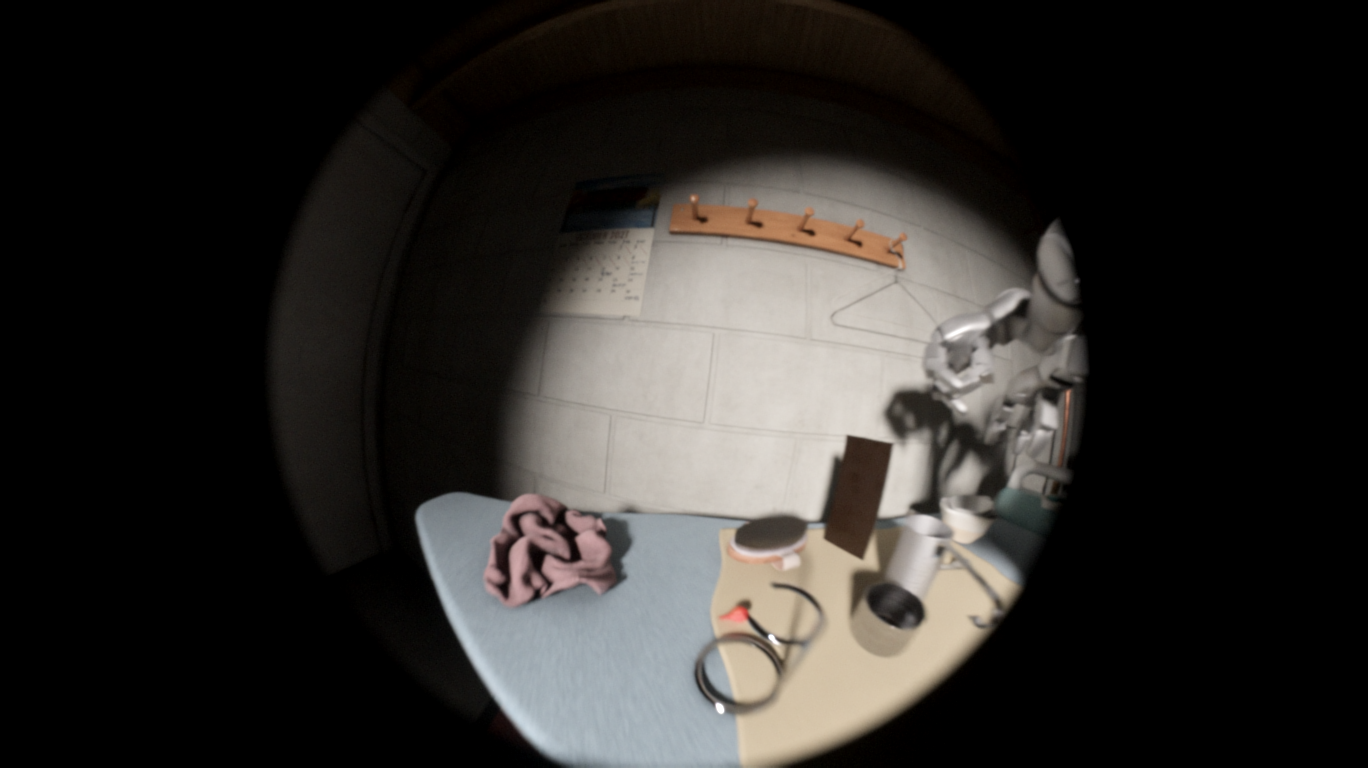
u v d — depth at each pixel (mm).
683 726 59
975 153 400
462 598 116
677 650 123
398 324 678
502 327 577
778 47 443
